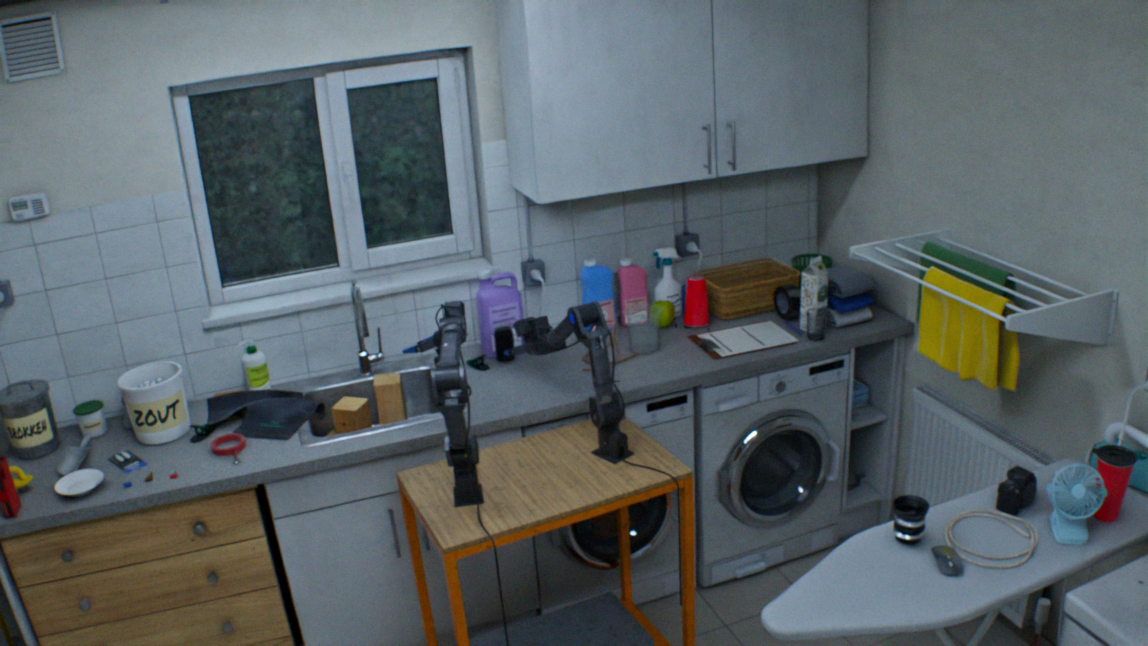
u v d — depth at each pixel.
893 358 3.448
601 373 2.652
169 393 2.798
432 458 2.870
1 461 2.425
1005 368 2.521
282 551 2.786
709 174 3.209
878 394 3.580
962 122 2.913
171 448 2.797
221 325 3.080
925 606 1.949
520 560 3.106
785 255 3.828
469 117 3.323
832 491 3.537
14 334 2.846
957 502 2.311
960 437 3.063
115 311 2.951
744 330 3.383
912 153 3.182
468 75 3.230
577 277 3.524
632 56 2.975
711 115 3.141
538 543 3.148
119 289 2.935
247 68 2.871
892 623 1.913
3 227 2.735
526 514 2.463
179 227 2.948
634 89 3.014
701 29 3.029
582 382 3.073
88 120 2.738
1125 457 2.117
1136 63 2.228
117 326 2.969
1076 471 2.085
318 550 2.828
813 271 3.249
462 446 2.450
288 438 2.816
